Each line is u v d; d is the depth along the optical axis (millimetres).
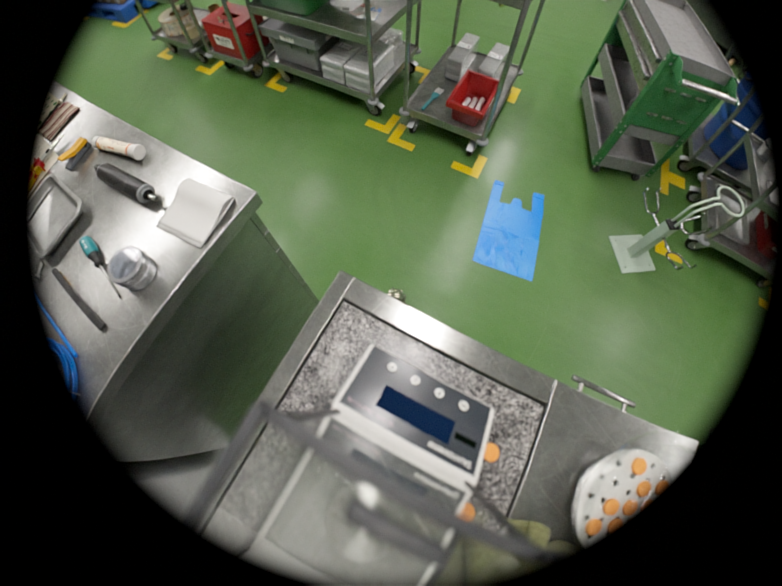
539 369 1281
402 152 1829
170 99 2025
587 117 1891
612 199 1709
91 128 708
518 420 468
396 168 1771
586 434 456
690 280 1480
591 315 1394
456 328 1359
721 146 1636
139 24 2551
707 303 1420
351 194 1679
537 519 398
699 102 1250
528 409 475
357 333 527
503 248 1545
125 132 700
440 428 405
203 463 929
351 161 1787
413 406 421
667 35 1295
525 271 1489
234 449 175
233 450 175
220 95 2041
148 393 554
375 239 1554
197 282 568
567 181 1759
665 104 1318
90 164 652
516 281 1468
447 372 501
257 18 1875
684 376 1253
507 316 1388
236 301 727
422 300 1414
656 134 1471
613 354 1309
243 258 688
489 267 1498
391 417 403
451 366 506
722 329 1352
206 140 1844
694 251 1562
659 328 1363
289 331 1091
